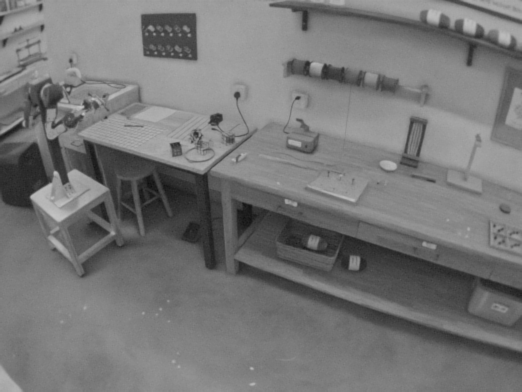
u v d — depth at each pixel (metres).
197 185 1.964
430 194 1.706
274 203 1.831
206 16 2.078
